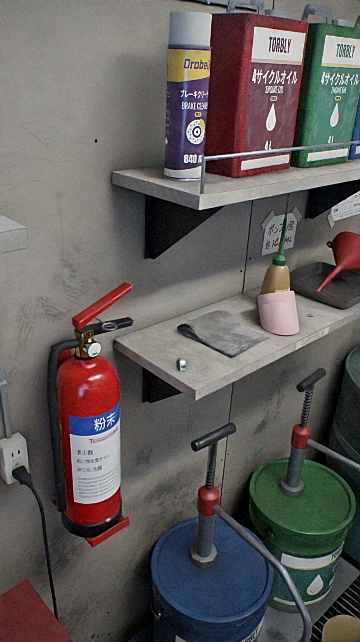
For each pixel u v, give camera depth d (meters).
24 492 1.042
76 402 0.880
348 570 1.720
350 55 0.987
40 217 0.848
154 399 1.163
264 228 1.261
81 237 0.916
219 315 1.116
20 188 0.807
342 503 1.516
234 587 1.257
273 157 0.951
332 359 1.795
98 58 0.817
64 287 0.929
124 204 0.953
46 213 0.853
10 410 0.946
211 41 0.842
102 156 0.886
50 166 0.828
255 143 0.898
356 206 1.525
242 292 1.303
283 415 1.695
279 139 0.946
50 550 1.158
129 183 0.875
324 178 0.965
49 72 0.773
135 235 0.998
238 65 0.821
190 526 1.417
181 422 1.322
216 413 1.418
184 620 1.188
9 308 0.869
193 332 1.055
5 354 0.896
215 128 0.887
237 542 1.376
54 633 0.898
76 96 0.815
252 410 1.545
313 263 1.421
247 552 1.349
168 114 0.816
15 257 0.843
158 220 0.983
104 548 1.292
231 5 0.819
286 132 0.954
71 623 1.312
